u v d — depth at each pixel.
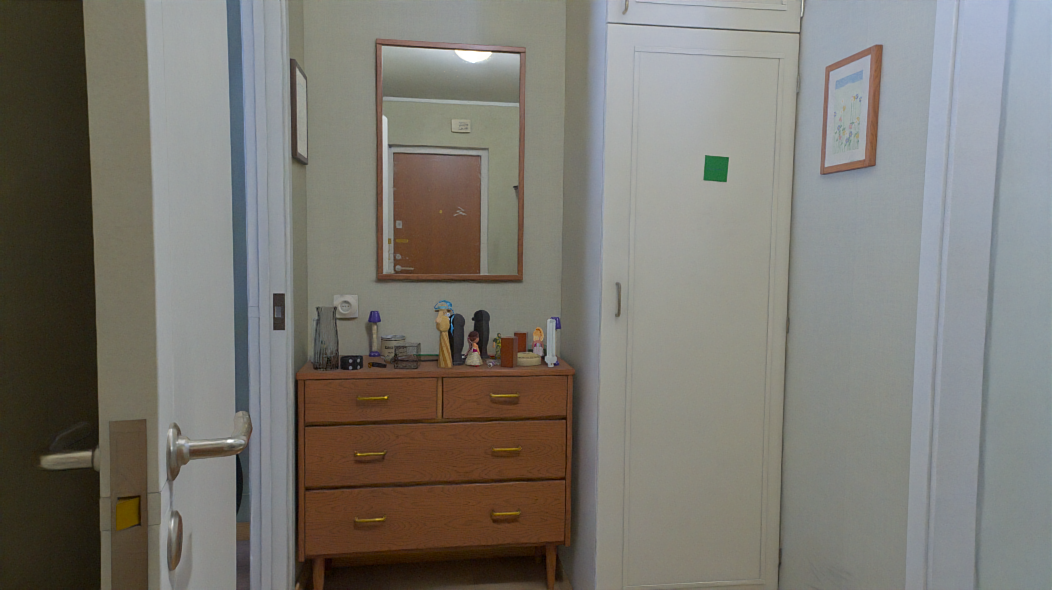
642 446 2.196
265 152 2.092
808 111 2.131
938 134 1.593
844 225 1.950
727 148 2.167
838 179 1.979
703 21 2.126
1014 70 1.626
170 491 0.594
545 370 2.356
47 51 0.788
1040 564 1.730
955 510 1.628
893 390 1.753
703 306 2.192
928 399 1.620
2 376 0.702
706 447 2.228
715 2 2.124
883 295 1.789
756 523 2.272
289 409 2.194
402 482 2.333
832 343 2.004
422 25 2.582
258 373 2.146
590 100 2.276
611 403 2.170
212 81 0.993
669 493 2.220
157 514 0.550
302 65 2.488
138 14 0.522
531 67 2.652
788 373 2.237
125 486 0.541
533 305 2.719
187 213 0.711
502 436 2.354
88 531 0.885
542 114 2.671
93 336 0.891
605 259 2.134
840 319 1.966
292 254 2.206
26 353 0.743
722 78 2.148
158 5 0.572
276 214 2.120
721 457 2.238
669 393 2.196
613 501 2.194
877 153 1.816
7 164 0.711
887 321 1.774
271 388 2.155
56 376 0.803
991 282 1.657
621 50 2.095
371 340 2.636
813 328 2.098
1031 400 1.695
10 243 0.715
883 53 1.799
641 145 2.125
